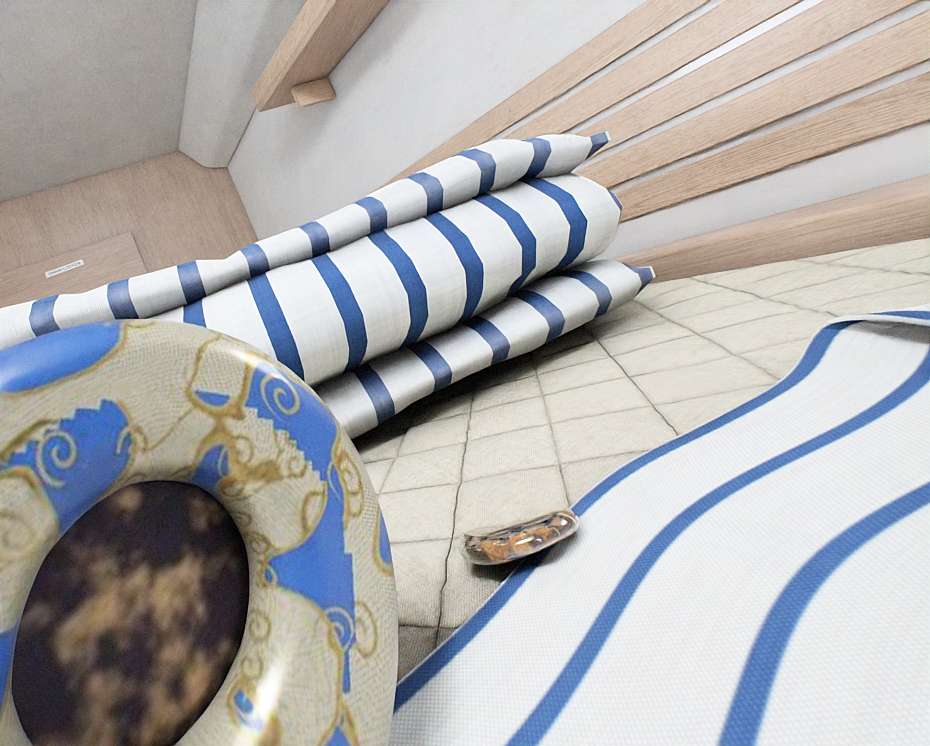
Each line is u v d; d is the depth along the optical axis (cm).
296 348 29.4
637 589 13.2
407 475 27.0
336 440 11.9
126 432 9.3
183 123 153.0
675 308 36.4
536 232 34.1
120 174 158.3
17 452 8.2
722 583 12.5
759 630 11.2
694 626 11.7
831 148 53.2
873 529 12.5
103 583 10.0
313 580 10.2
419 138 96.9
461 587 16.7
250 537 11.0
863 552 12.1
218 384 10.8
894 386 17.4
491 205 35.6
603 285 35.8
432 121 93.0
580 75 69.3
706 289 37.9
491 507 20.5
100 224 153.9
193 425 10.1
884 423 15.9
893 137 50.6
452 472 25.2
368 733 9.5
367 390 32.8
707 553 13.5
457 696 12.2
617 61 65.9
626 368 29.1
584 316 35.3
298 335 29.4
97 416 9.1
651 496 16.3
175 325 11.2
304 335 29.4
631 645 11.8
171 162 163.6
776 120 56.1
